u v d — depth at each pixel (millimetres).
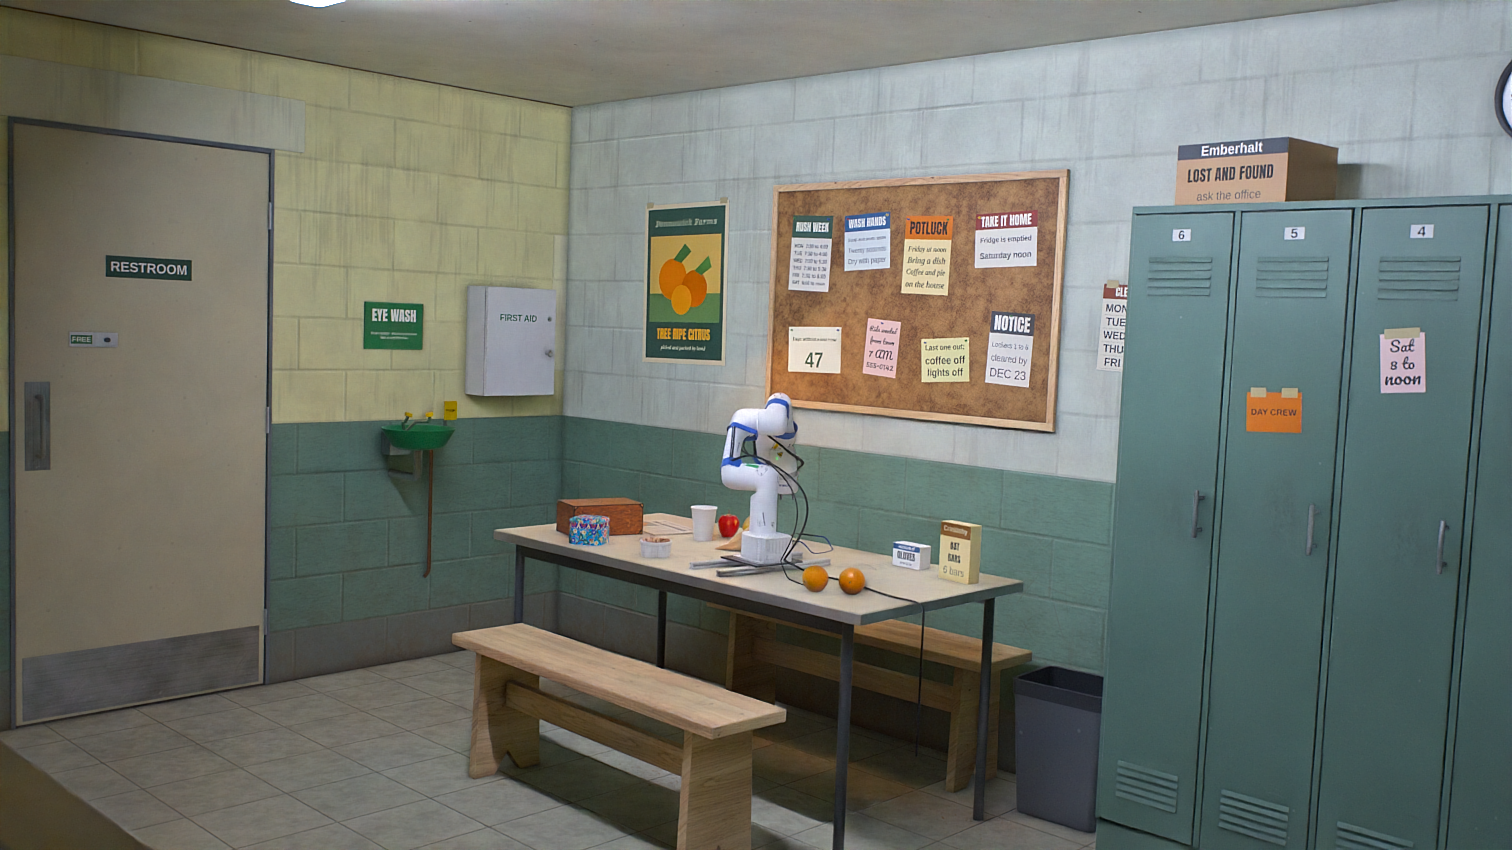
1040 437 4429
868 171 4894
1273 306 3423
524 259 5945
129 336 4758
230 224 4985
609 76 5243
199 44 4847
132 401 4784
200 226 4906
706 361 5503
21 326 4503
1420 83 3590
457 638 4306
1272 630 3450
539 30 4438
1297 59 3813
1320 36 3767
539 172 5964
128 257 4732
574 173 6058
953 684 4325
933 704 4502
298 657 5323
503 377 5733
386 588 5583
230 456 5059
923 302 4724
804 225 5096
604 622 6003
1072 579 4362
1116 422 4237
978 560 3950
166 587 4926
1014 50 4454
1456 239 3122
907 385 4783
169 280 4842
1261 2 3696
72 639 4705
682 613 5649
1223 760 3551
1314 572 3371
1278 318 3415
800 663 4903
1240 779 3520
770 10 4022
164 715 4805
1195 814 3612
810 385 5100
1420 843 3216
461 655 5799
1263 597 3463
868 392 4906
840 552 4398
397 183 5464
